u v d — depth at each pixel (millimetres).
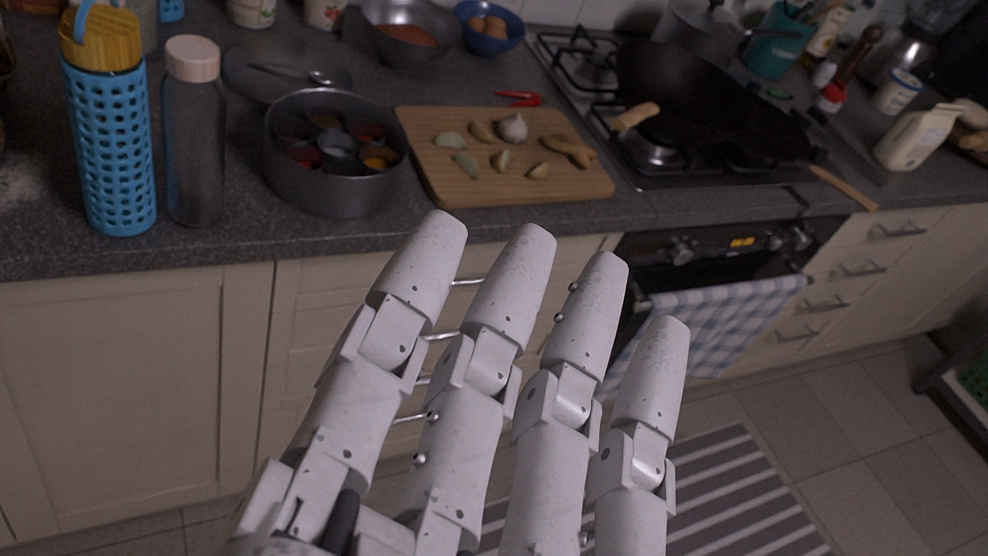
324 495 93
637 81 1281
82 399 974
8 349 847
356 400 106
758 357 2009
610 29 1594
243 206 863
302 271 947
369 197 892
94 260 754
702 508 1851
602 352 144
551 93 1307
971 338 2662
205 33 1095
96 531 1375
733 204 1231
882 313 2151
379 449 106
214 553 81
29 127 844
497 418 121
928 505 2121
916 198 1491
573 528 115
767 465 2026
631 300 1343
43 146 830
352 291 1015
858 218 1529
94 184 715
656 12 1609
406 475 1661
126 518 1397
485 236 995
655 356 151
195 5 1141
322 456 96
